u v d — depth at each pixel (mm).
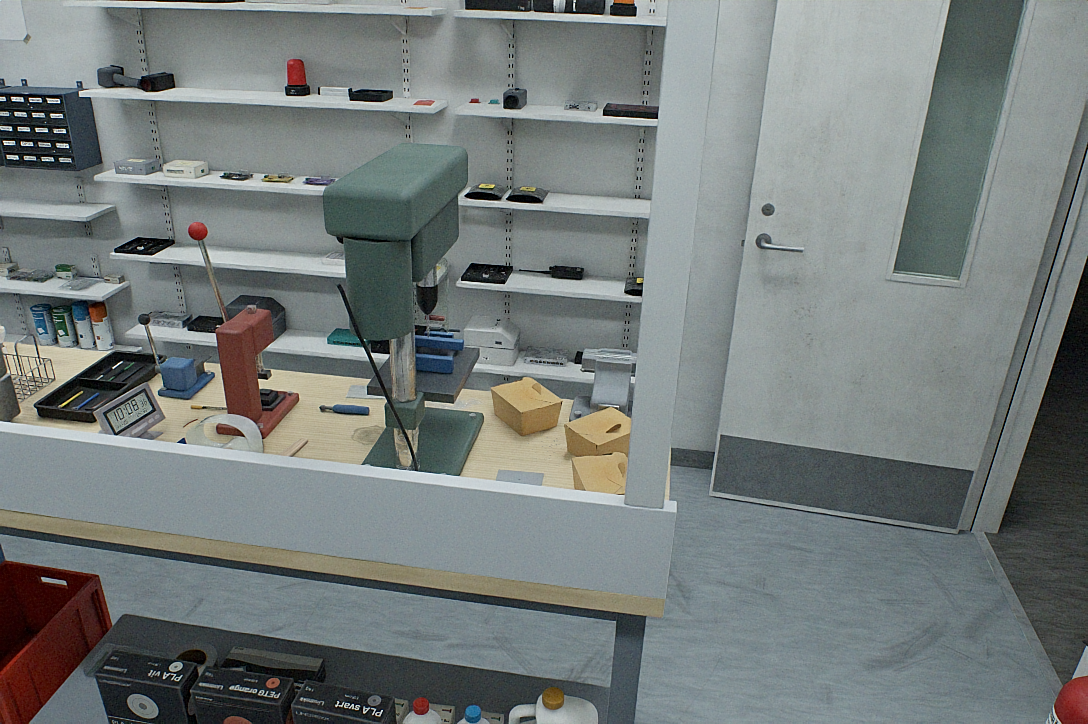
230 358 1653
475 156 2965
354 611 2551
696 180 1036
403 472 1321
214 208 3209
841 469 2992
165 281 3383
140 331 3301
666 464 1217
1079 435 3701
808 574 2778
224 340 1637
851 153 2541
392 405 1402
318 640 2434
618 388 1819
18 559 2702
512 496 1281
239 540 1409
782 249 2649
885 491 2986
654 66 2743
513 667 2367
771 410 2963
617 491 1483
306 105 2774
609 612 1408
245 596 2592
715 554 2862
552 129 2883
